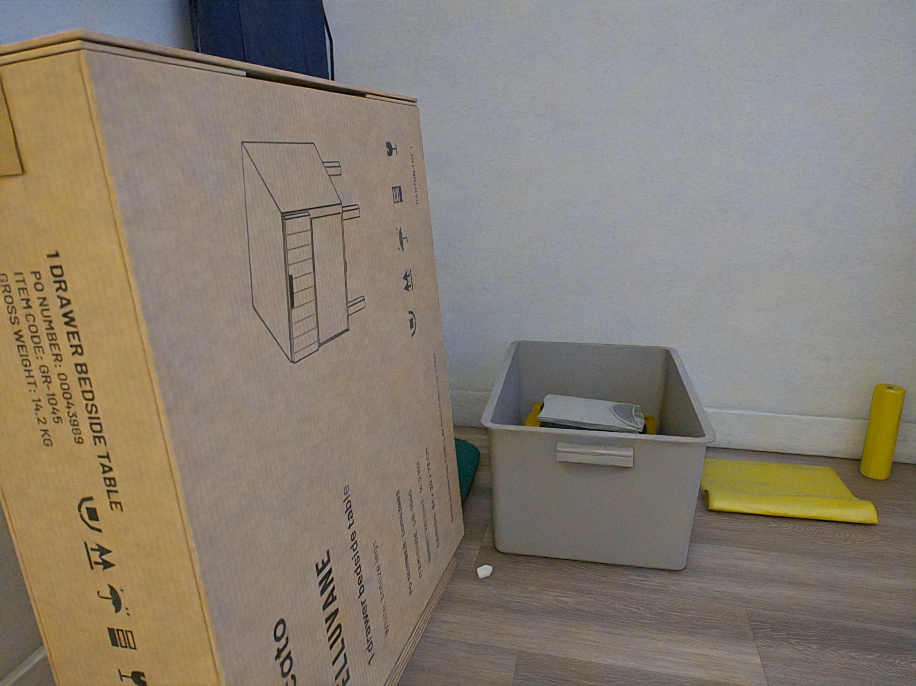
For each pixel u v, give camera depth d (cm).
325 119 72.9
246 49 109.1
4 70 45.1
